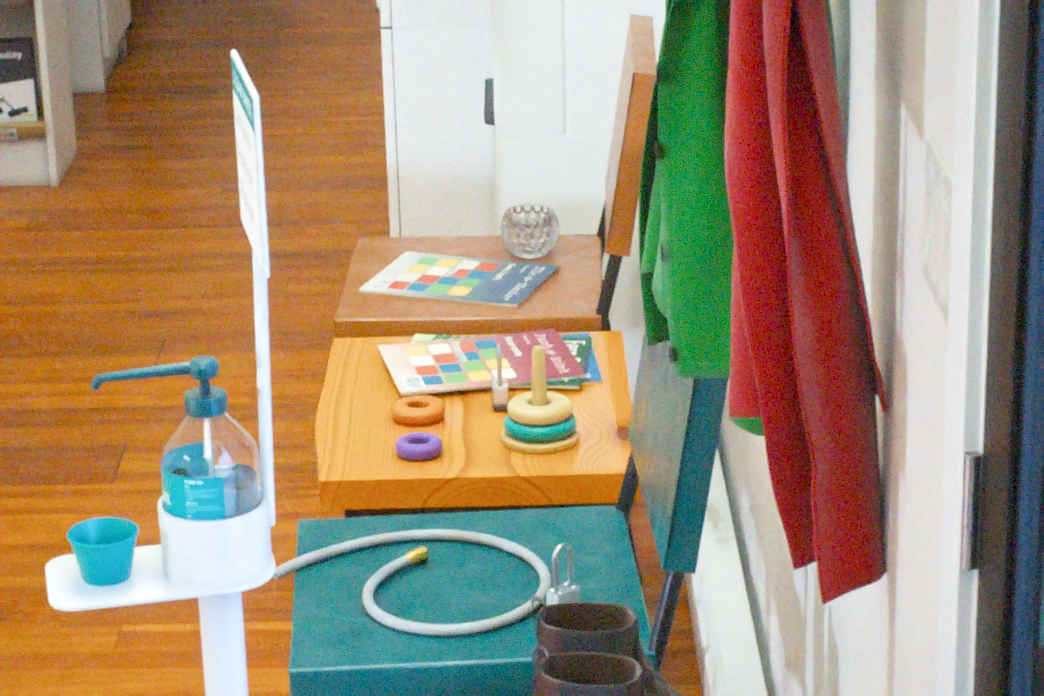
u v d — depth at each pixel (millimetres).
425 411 3615
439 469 3471
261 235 1919
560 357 3826
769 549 3502
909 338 2159
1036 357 1701
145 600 2019
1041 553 1749
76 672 3947
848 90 2523
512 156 4564
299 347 5294
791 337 2302
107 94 7312
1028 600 1761
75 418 4950
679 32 2536
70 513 4522
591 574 3148
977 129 1750
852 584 2320
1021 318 1692
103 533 2073
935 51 1984
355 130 6876
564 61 4511
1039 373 1705
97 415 4962
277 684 3894
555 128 4548
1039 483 1732
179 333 5393
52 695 3878
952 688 1894
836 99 2205
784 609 3310
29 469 4716
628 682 2616
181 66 7603
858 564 2319
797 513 2359
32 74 6386
